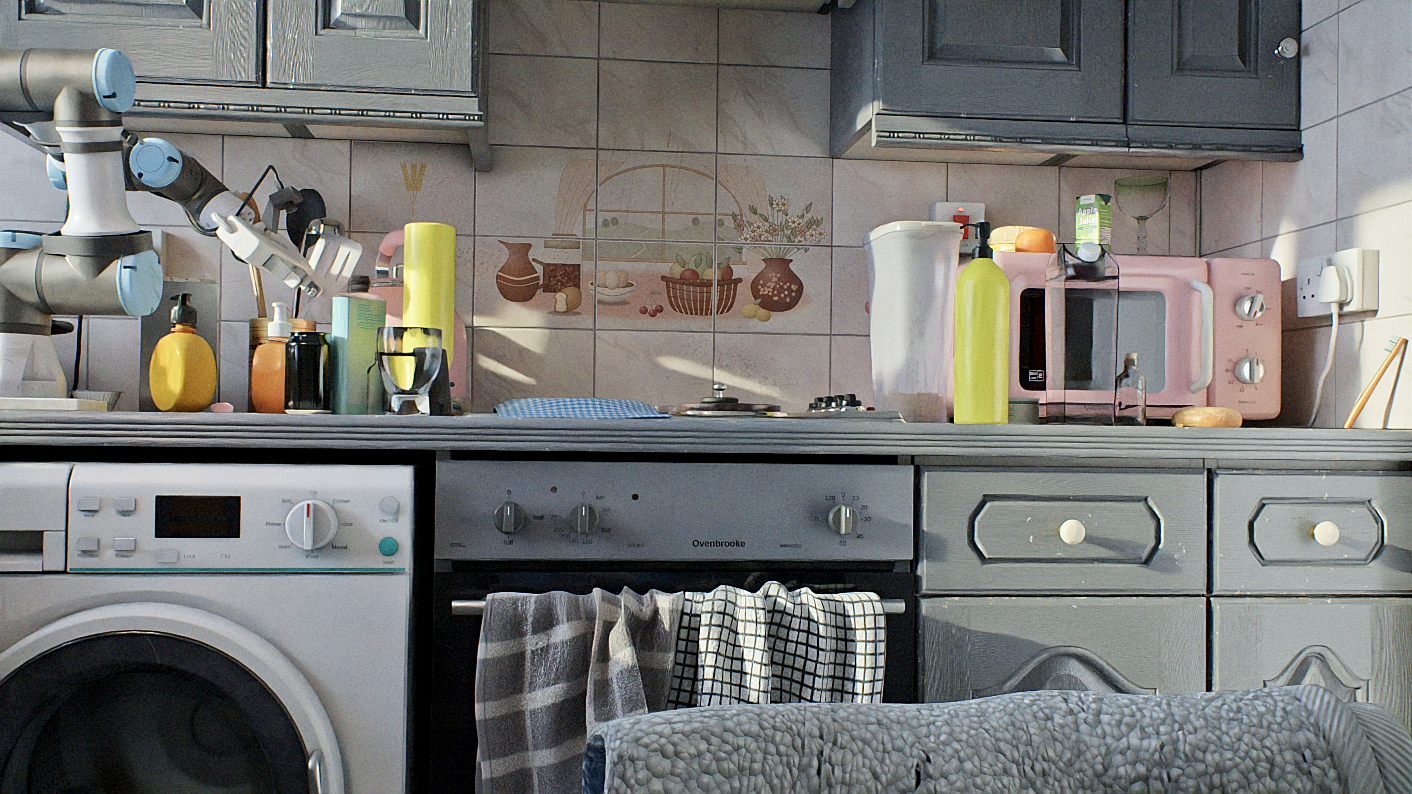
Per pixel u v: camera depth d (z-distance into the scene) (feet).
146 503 5.065
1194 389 6.411
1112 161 7.518
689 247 7.413
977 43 6.540
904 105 6.489
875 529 5.488
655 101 7.405
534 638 5.119
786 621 5.208
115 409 7.047
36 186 7.019
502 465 5.316
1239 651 5.663
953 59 6.529
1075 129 6.588
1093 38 6.606
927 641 5.507
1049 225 7.658
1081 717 1.019
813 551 5.457
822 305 7.496
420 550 5.659
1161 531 5.639
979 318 5.745
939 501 5.522
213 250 7.118
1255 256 7.143
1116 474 5.612
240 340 7.127
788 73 7.495
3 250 5.389
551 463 5.339
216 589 5.099
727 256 7.437
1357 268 6.071
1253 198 7.172
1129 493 5.617
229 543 5.098
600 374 7.347
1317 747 0.984
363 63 6.189
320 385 6.091
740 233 7.448
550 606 5.130
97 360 7.040
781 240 7.474
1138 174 7.726
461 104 6.238
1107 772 0.987
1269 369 6.509
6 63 5.210
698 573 5.402
